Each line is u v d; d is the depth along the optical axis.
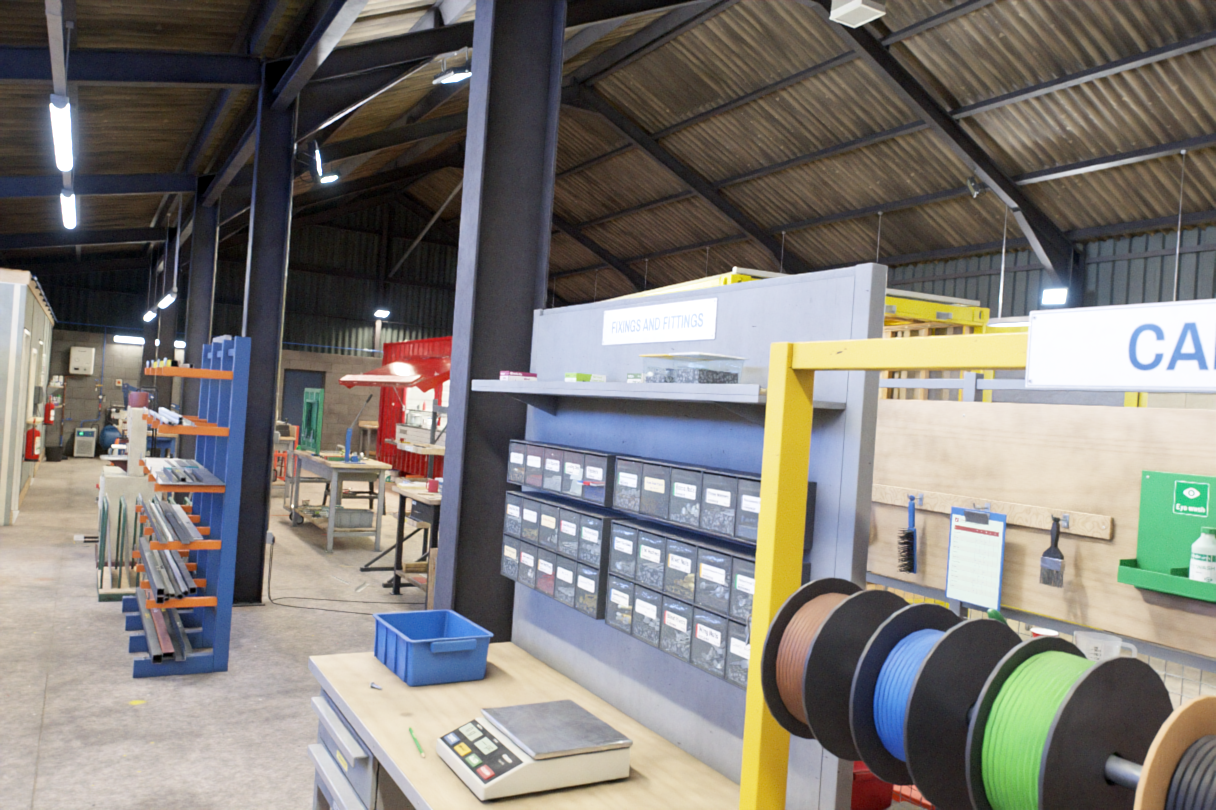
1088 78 9.036
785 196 14.022
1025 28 9.067
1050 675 0.960
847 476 1.643
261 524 6.949
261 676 5.203
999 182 10.944
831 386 1.692
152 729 4.306
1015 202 11.018
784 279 1.843
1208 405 10.175
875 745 1.128
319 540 10.041
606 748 1.788
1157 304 0.913
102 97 7.994
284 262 6.904
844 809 1.632
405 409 17.400
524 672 2.523
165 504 6.481
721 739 1.908
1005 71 9.688
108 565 7.384
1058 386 1.000
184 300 19.318
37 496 11.991
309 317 20.617
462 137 16.651
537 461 2.530
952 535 3.334
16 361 9.568
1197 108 9.039
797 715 1.262
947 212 12.565
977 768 0.967
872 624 1.237
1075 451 3.016
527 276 2.983
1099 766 0.932
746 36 11.019
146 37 6.716
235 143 9.860
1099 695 0.928
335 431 20.720
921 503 3.528
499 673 2.498
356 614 6.810
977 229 12.563
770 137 12.743
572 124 14.941
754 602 1.408
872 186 12.732
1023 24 9.040
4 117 8.262
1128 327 0.937
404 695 2.259
